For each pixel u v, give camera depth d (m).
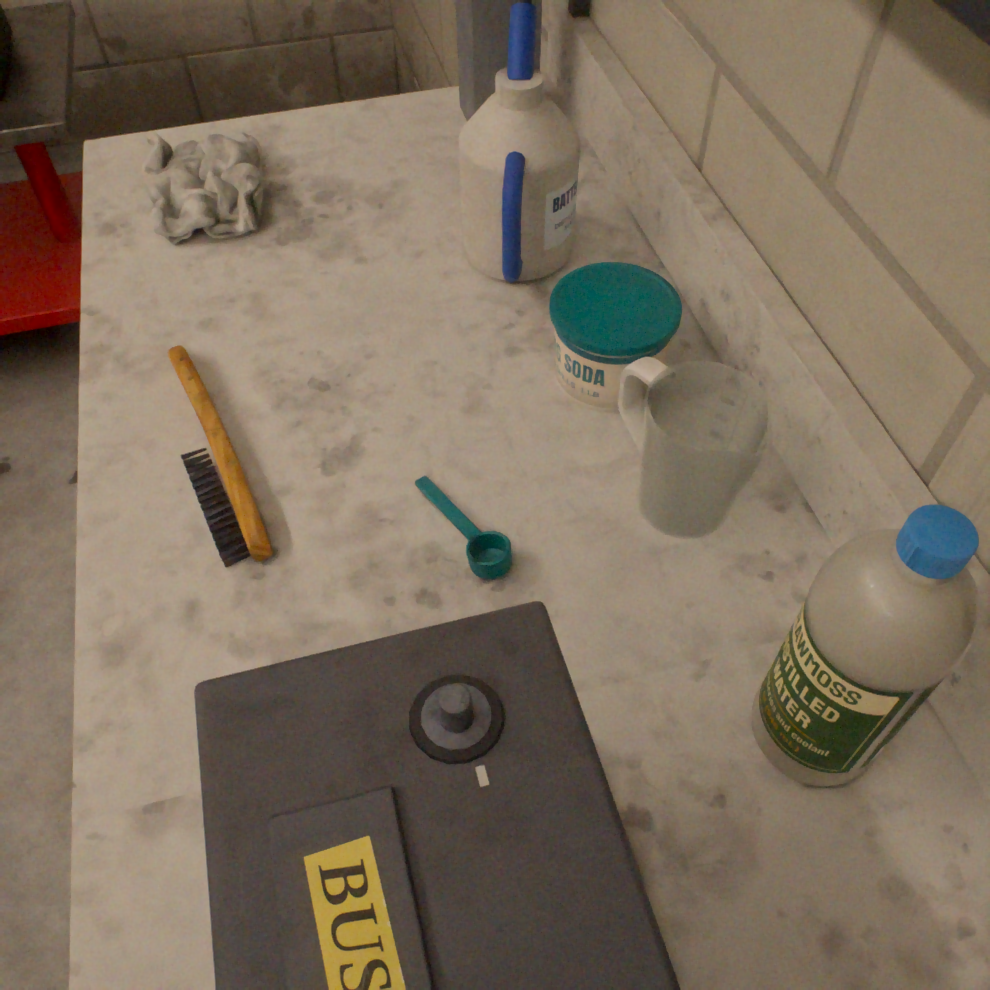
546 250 0.899
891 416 0.665
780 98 0.715
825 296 0.716
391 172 1.051
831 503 0.713
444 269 0.942
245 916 0.369
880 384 0.670
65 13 1.867
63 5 1.890
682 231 0.878
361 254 0.958
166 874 0.575
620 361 0.761
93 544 0.732
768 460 0.780
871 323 0.664
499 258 0.901
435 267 0.944
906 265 0.610
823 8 0.638
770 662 0.663
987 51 0.504
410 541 0.731
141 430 0.807
